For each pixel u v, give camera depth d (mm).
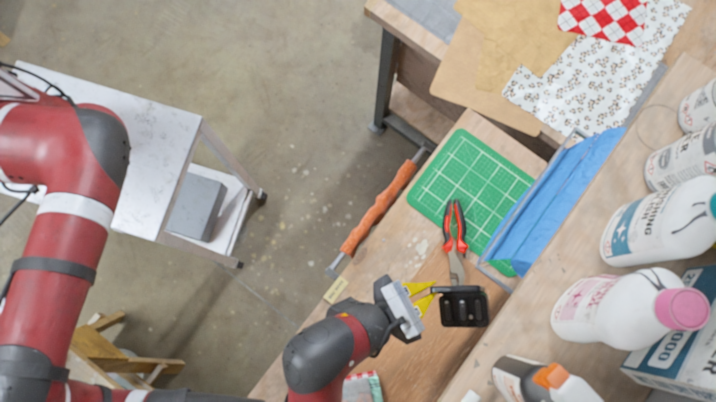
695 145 590
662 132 709
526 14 1355
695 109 674
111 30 2305
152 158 1270
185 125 1286
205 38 2304
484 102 1315
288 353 824
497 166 1283
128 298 2099
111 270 2117
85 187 860
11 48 2284
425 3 1361
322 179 2197
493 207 1264
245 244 2144
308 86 2270
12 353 748
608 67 1334
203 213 1841
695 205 508
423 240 1251
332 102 2258
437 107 1782
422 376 1193
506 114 1311
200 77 2271
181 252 2134
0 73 776
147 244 2138
